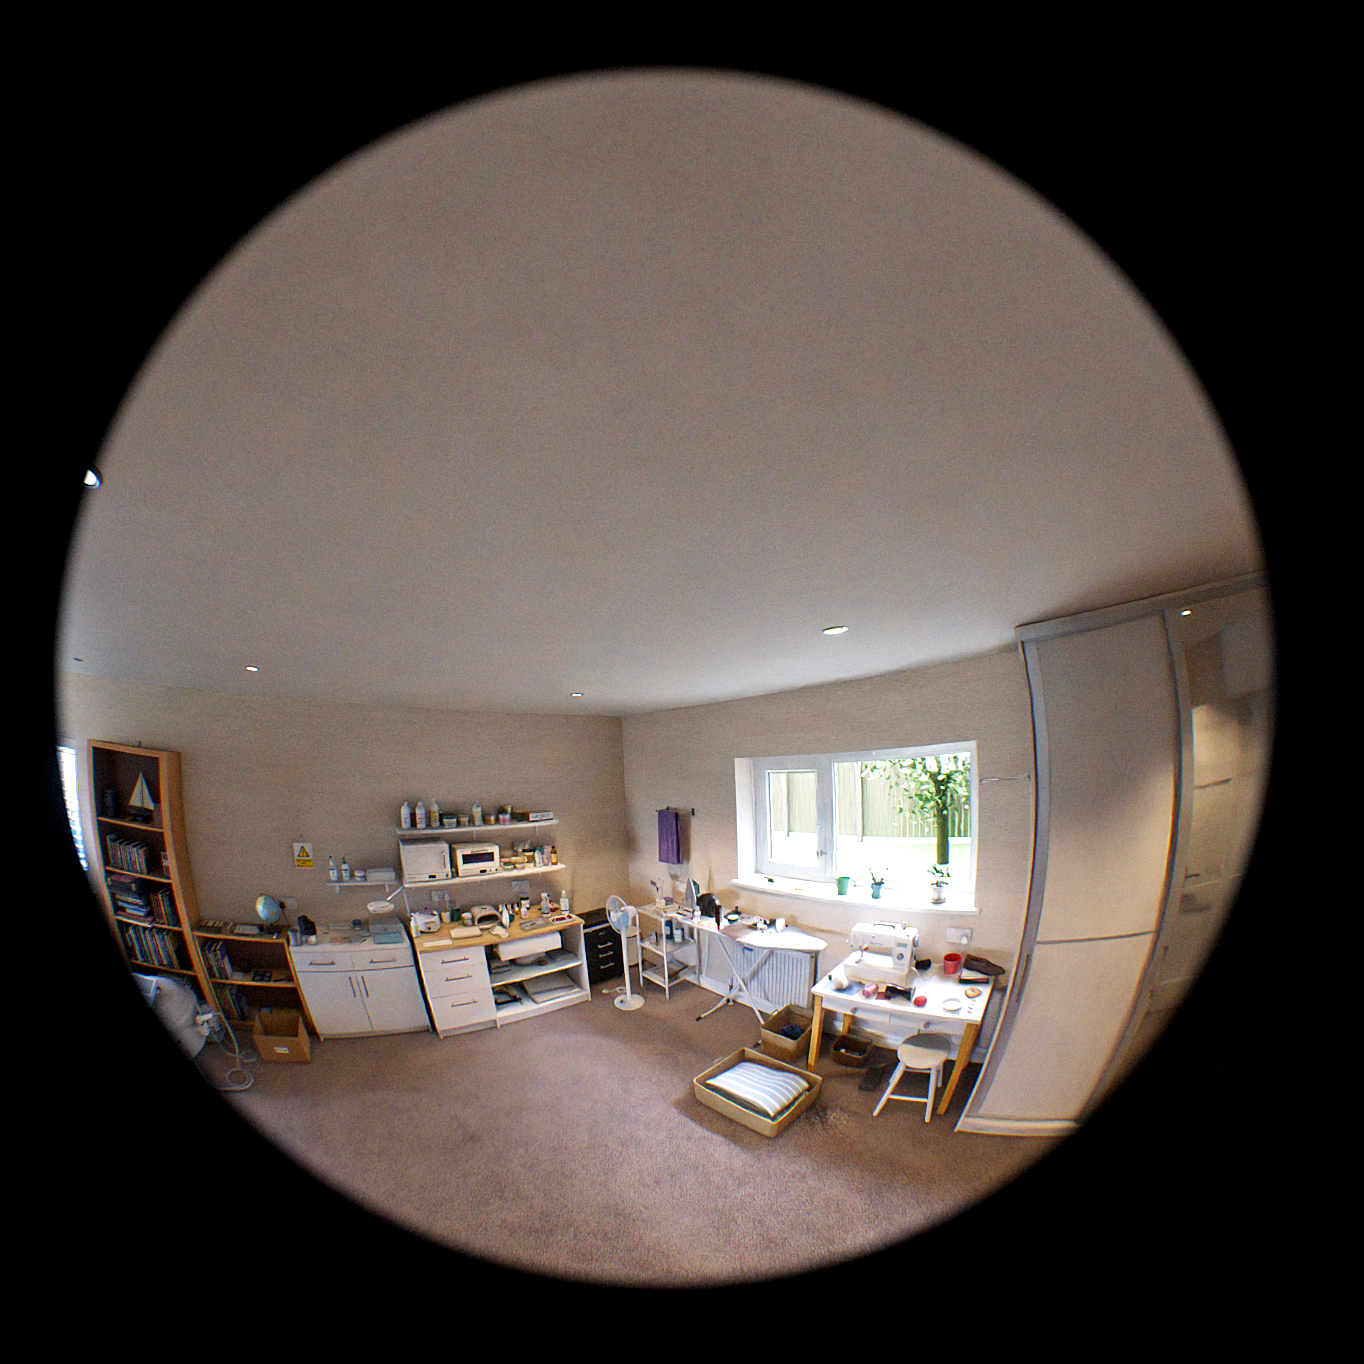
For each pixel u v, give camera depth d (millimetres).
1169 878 567
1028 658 1199
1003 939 1431
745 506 572
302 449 312
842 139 77
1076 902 885
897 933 1717
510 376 307
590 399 354
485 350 269
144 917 760
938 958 1687
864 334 258
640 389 346
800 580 856
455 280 189
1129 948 616
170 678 1262
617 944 3227
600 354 297
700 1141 1196
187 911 1091
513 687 2096
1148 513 373
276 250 80
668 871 3450
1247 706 364
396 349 238
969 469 427
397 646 1181
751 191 137
